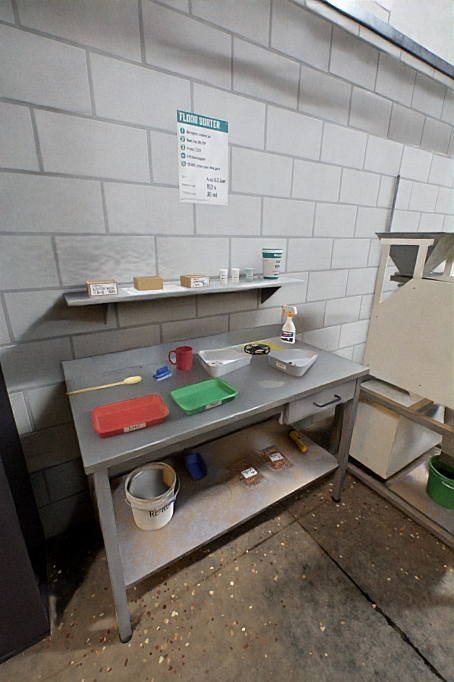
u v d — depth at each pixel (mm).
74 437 1441
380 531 1581
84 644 1130
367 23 1641
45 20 990
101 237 1259
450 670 1075
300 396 1249
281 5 1382
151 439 942
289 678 1050
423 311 1581
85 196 1189
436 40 1976
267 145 1544
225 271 1484
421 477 1811
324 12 1504
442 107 2208
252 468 1601
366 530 1585
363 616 1225
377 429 1740
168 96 1243
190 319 1595
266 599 1278
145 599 1272
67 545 1488
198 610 1237
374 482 1784
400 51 1842
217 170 1439
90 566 1396
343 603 1267
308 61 1533
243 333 1767
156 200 1334
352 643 1143
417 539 1542
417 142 2168
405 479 1794
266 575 1368
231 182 1499
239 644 1136
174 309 1528
